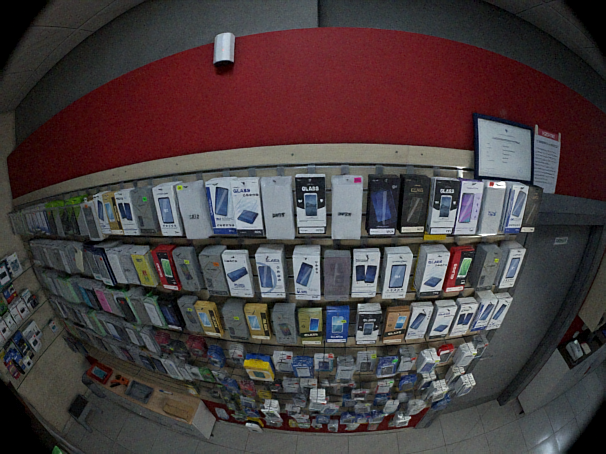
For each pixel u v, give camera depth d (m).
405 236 0.871
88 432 1.152
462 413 1.612
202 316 0.979
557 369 1.049
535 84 0.569
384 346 1.097
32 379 0.873
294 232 0.818
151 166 0.828
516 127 0.656
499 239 0.828
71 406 1.203
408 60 0.637
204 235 0.818
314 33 0.630
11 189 0.986
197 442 1.518
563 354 1.040
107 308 1.092
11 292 0.898
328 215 0.858
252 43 0.654
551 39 0.597
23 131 0.914
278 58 0.674
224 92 0.728
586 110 0.523
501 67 0.580
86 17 0.503
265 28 0.737
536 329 1.187
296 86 0.709
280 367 1.040
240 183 0.733
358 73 0.676
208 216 0.829
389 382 1.079
